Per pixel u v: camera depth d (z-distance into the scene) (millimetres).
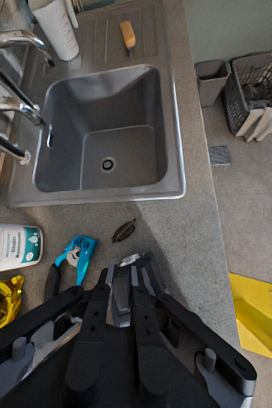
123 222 346
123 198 356
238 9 968
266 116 1045
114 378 57
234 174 1225
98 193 371
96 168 664
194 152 363
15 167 430
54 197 386
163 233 326
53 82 496
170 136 381
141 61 461
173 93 411
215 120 1373
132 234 336
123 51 493
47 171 465
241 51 1187
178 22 483
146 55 473
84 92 536
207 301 284
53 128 506
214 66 1226
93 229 352
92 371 51
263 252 1059
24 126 465
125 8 537
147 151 647
